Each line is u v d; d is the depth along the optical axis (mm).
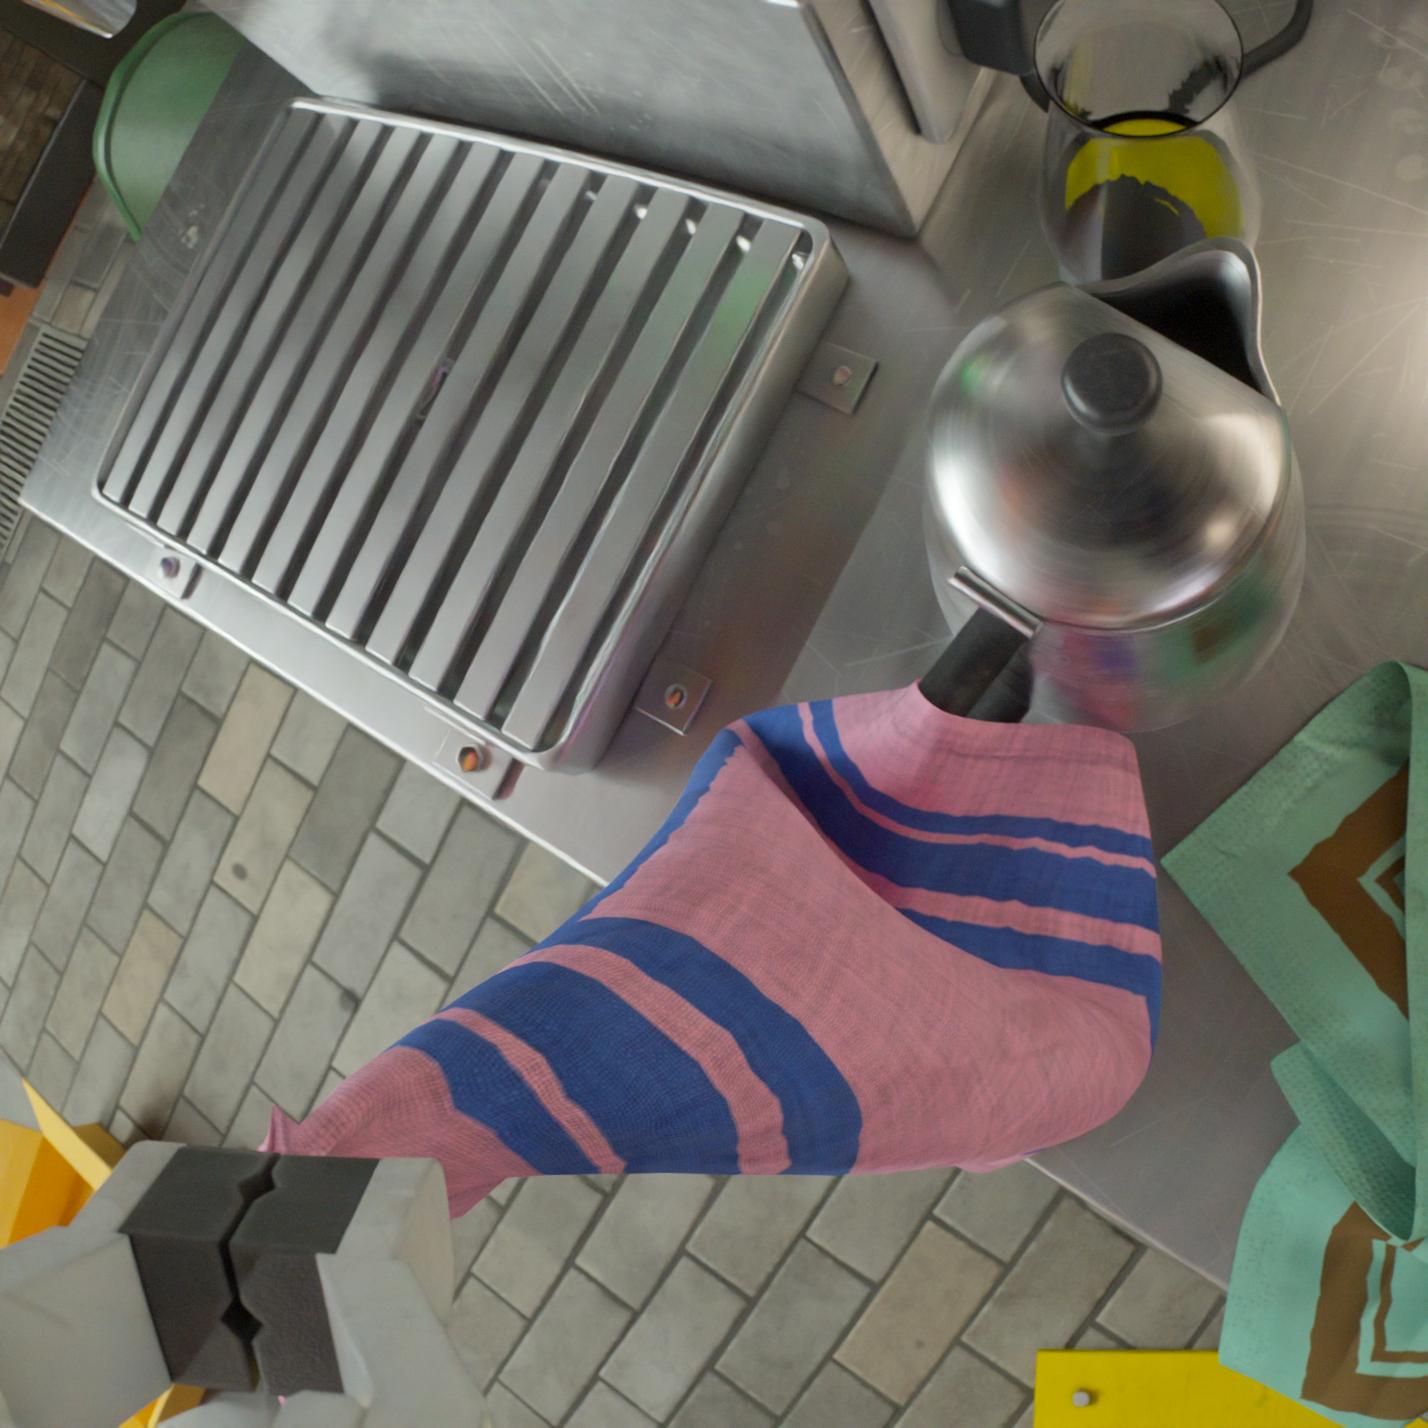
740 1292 1296
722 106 357
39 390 2021
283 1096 1623
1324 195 320
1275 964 324
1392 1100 293
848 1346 1228
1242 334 254
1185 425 239
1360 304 315
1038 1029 240
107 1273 94
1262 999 326
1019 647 283
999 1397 1142
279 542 483
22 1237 1775
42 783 1915
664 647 432
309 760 1631
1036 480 256
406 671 452
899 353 394
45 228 1982
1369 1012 307
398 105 504
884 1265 1216
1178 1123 336
